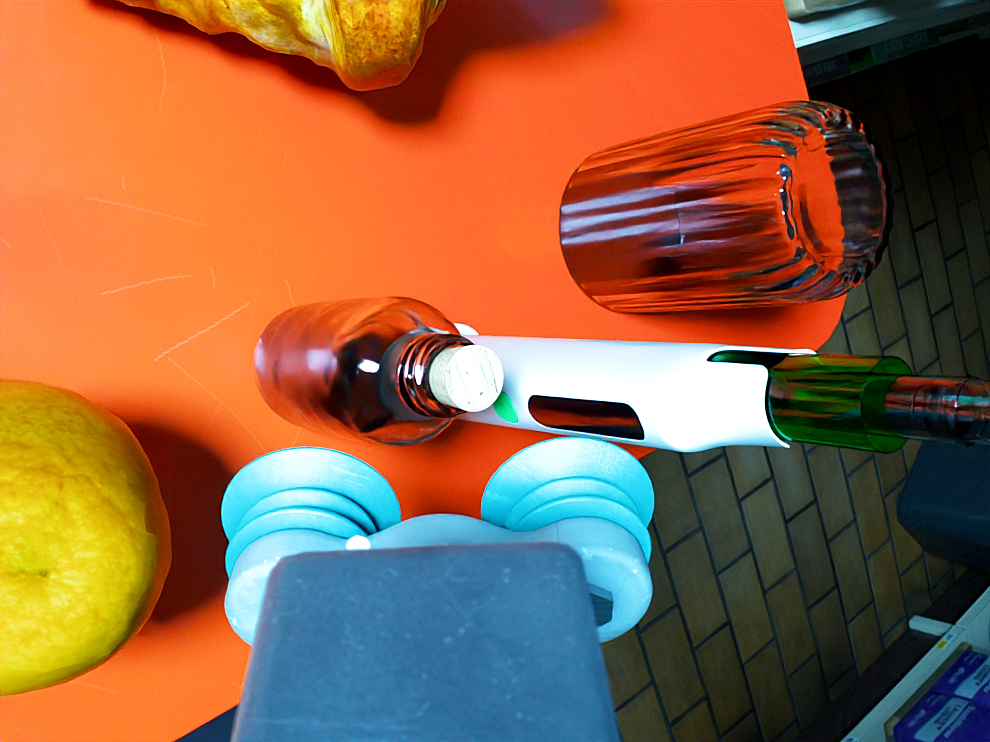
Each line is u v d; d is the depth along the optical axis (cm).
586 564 14.3
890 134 187.3
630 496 16.3
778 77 39.5
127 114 24.9
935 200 197.4
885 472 190.3
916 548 198.3
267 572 14.0
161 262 25.6
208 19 23.3
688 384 18.8
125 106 24.8
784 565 173.3
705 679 162.6
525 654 7.7
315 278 28.1
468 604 8.2
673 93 36.1
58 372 24.2
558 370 22.5
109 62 24.5
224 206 26.5
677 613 158.1
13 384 18.4
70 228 24.2
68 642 17.2
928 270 196.6
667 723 157.9
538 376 22.9
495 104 31.5
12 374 23.6
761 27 38.8
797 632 176.4
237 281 26.8
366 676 7.5
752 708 170.1
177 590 26.2
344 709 7.2
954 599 201.1
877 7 54.8
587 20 33.6
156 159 25.4
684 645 159.3
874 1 54.7
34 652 16.8
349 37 22.9
